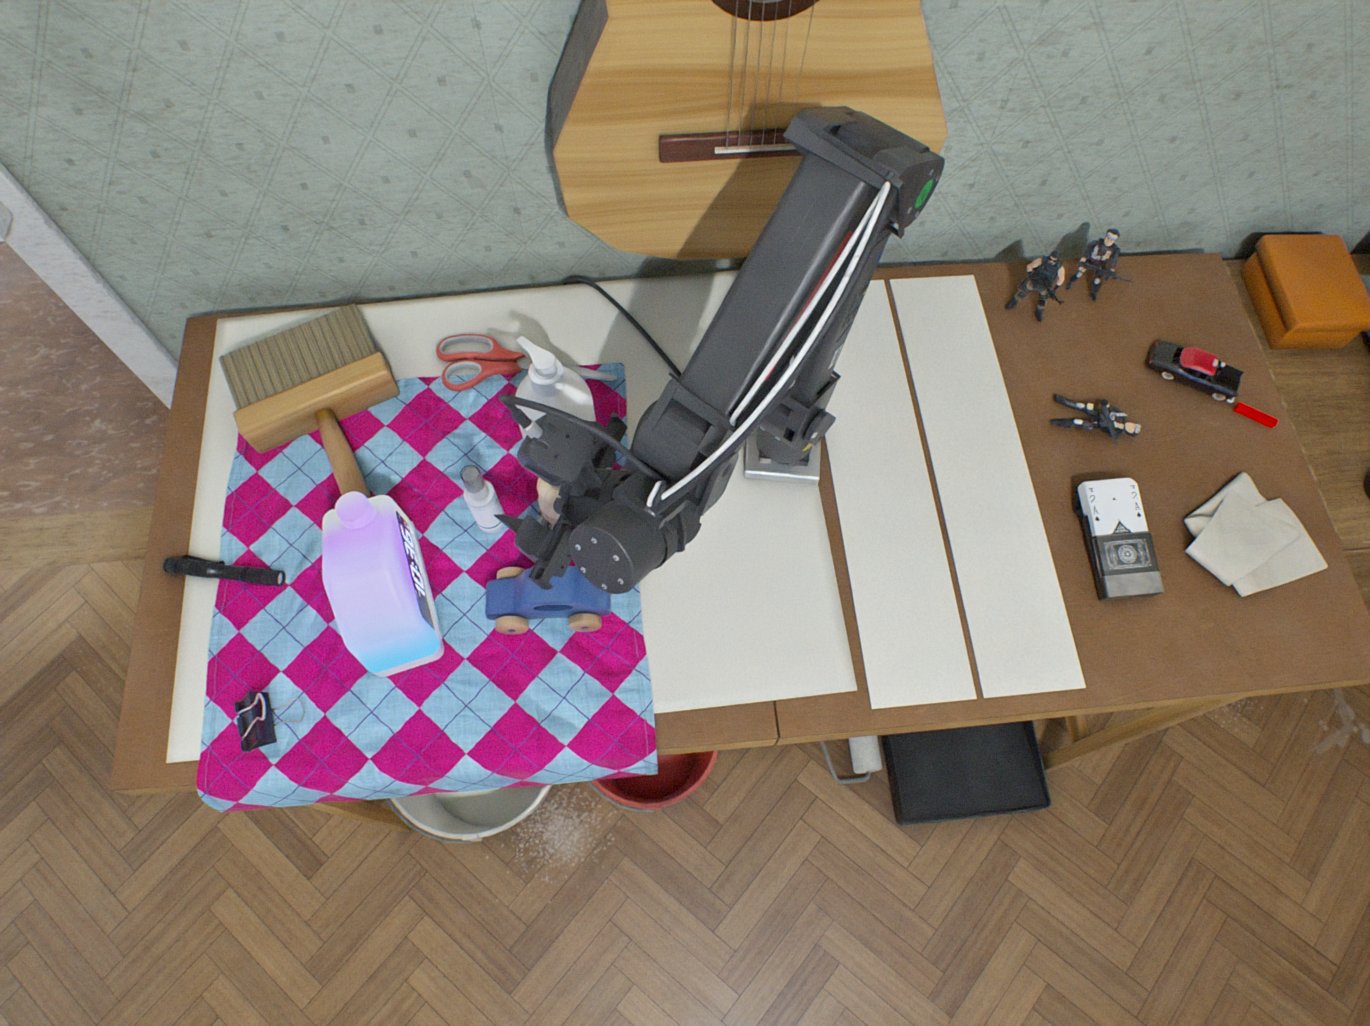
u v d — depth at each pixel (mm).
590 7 710
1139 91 911
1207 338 1053
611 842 1571
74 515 1813
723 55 696
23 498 1827
